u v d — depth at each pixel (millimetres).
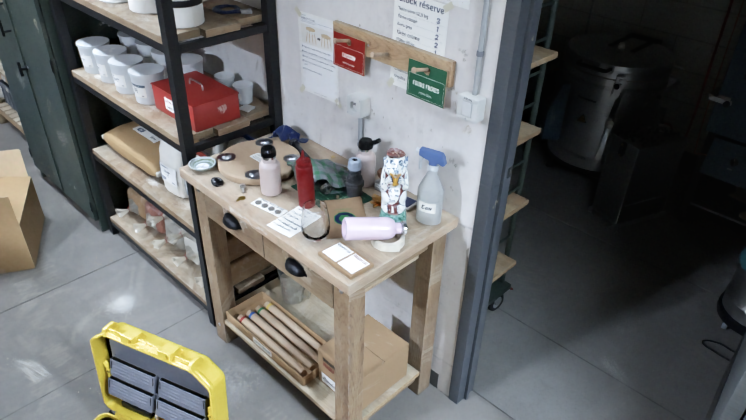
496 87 1705
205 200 2235
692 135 4057
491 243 2015
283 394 2447
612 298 2994
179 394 1986
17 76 3201
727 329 2843
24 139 4117
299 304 2678
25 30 2819
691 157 4117
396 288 2424
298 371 2339
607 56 3515
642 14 3980
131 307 2826
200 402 1957
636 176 3316
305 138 2437
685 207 3516
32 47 2844
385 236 1819
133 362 2054
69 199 3542
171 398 2003
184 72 2532
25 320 2734
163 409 2022
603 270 3172
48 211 3435
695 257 3291
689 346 2744
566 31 4393
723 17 3660
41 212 3333
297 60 2298
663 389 2536
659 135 3350
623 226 3508
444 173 1987
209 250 2390
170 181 2616
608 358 2668
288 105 2454
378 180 2126
